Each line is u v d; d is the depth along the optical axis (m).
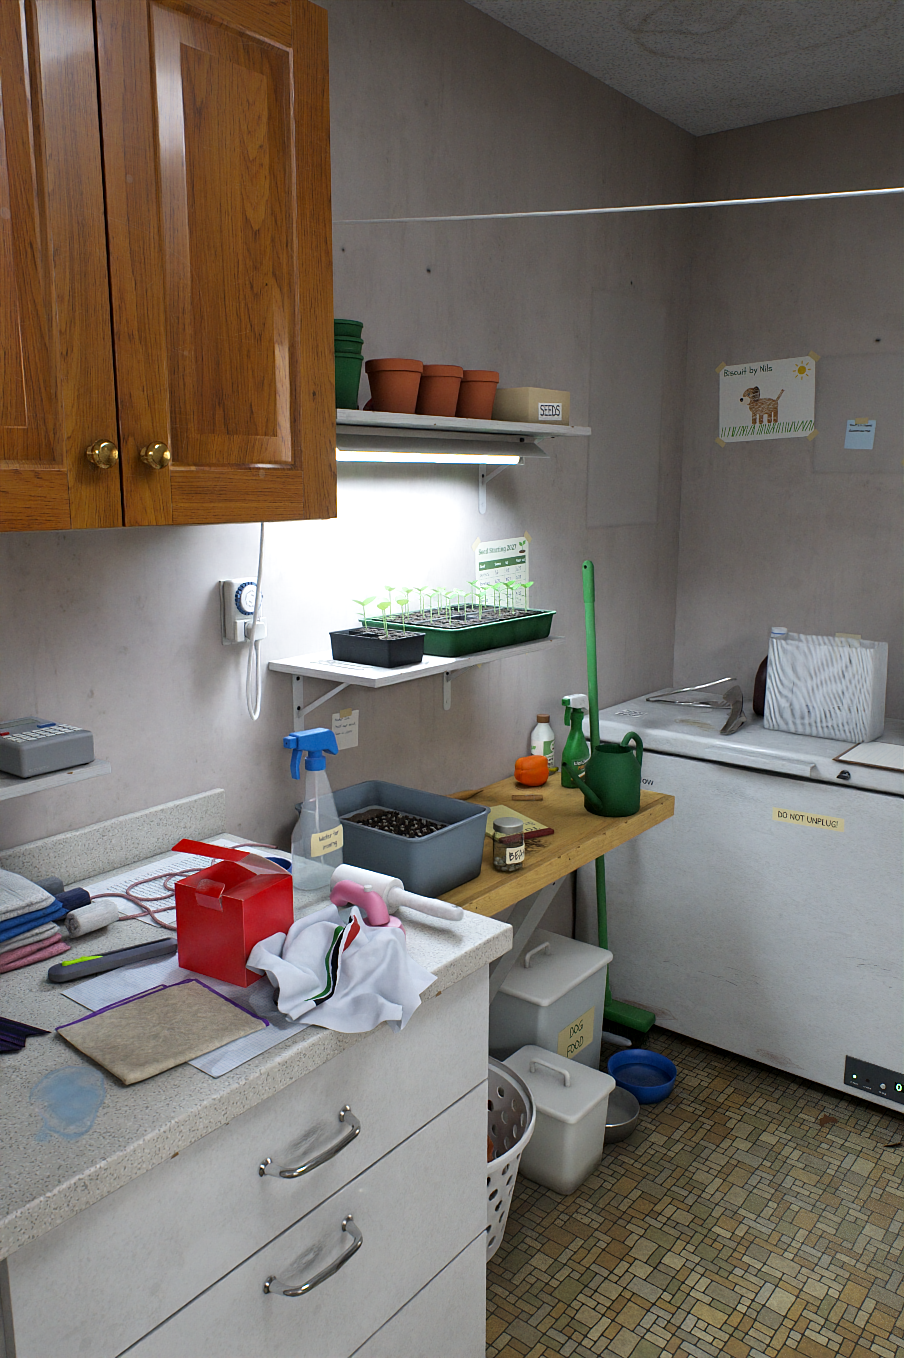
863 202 2.706
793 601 2.979
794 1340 1.812
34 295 1.153
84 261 1.189
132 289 1.241
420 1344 1.458
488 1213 1.929
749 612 3.066
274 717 1.939
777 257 2.863
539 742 2.566
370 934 1.308
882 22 2.209
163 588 1.709
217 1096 1.063
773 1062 2.585
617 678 2.969
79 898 1.477
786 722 2.731
